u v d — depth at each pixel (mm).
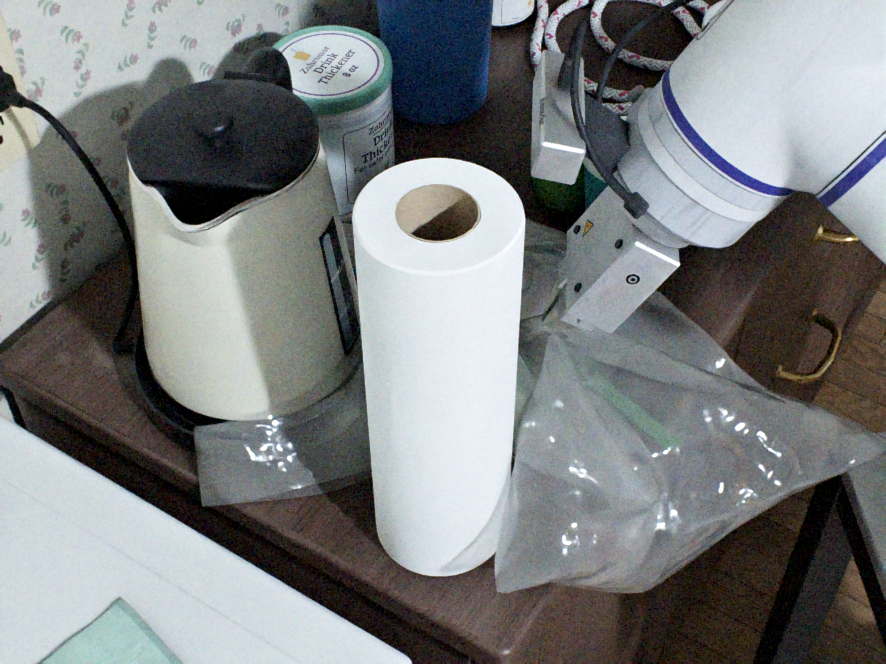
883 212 658
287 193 778
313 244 816
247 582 790
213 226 753
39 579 792
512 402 753
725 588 1745
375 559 847
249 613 776
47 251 1002
